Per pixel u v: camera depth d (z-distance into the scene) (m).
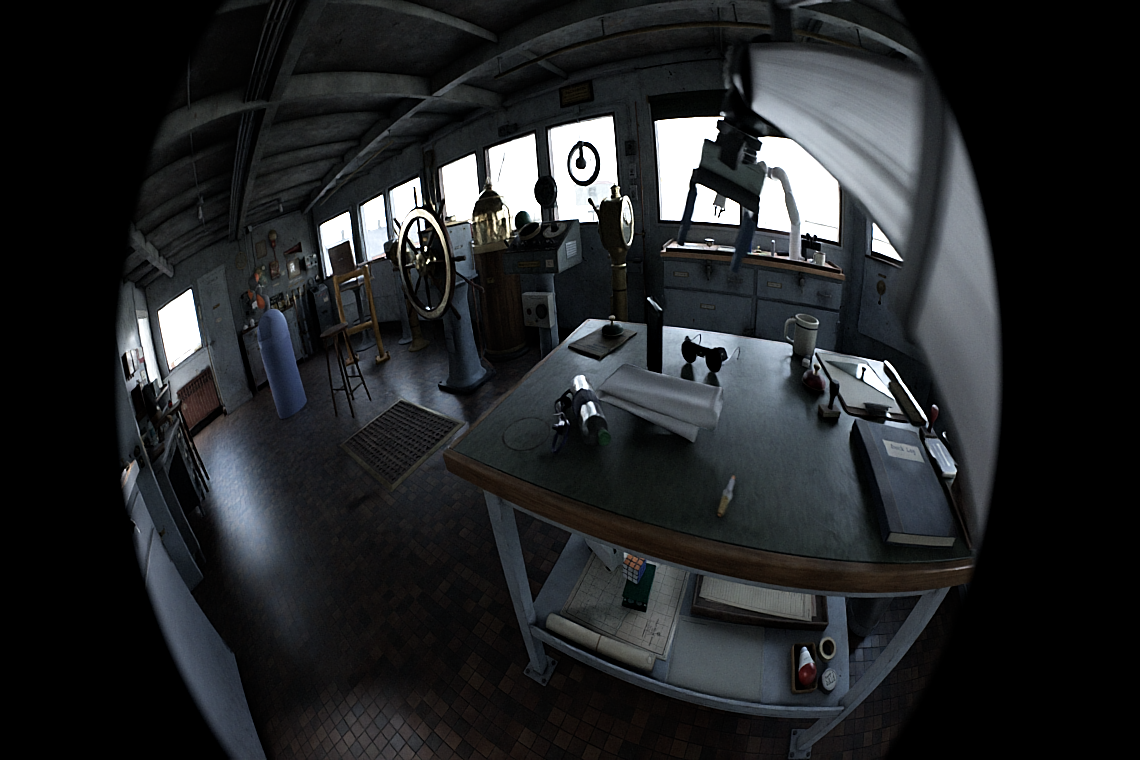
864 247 1.538
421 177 3.946
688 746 0.652
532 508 0.518
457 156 3.589
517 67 1.792
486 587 1.295
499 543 0.716
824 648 0.536
